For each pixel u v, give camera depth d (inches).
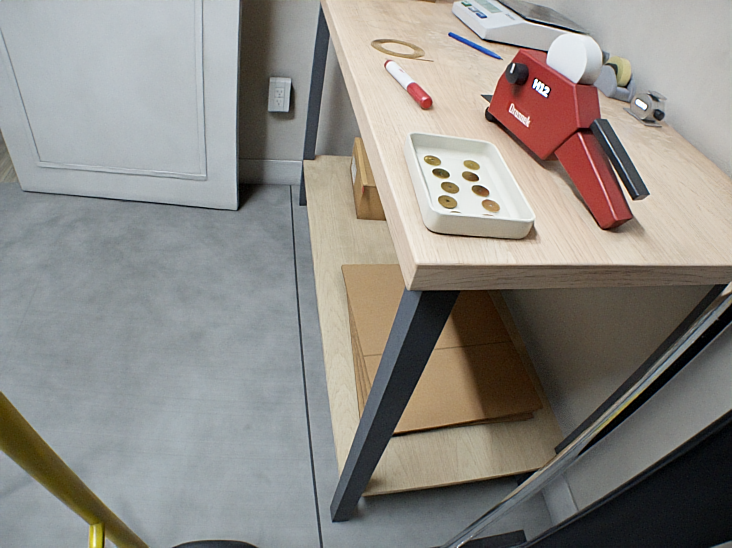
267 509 39.37
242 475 41.30
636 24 32.32
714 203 22.01
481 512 42.17
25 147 58.74
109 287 54.45
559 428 40.91
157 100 55.52
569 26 35.73
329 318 46.35
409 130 20.87
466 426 39.83
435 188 17.43
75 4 45.96
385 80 24.99
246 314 55.48
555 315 44.54
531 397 41.62
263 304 57.07
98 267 56.42
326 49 55.46
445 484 35.83
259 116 66.69
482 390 41.44
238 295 57.40
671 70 29.44
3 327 47.05
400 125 21.09
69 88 53.20
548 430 40.61
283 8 55.96
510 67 19.87
